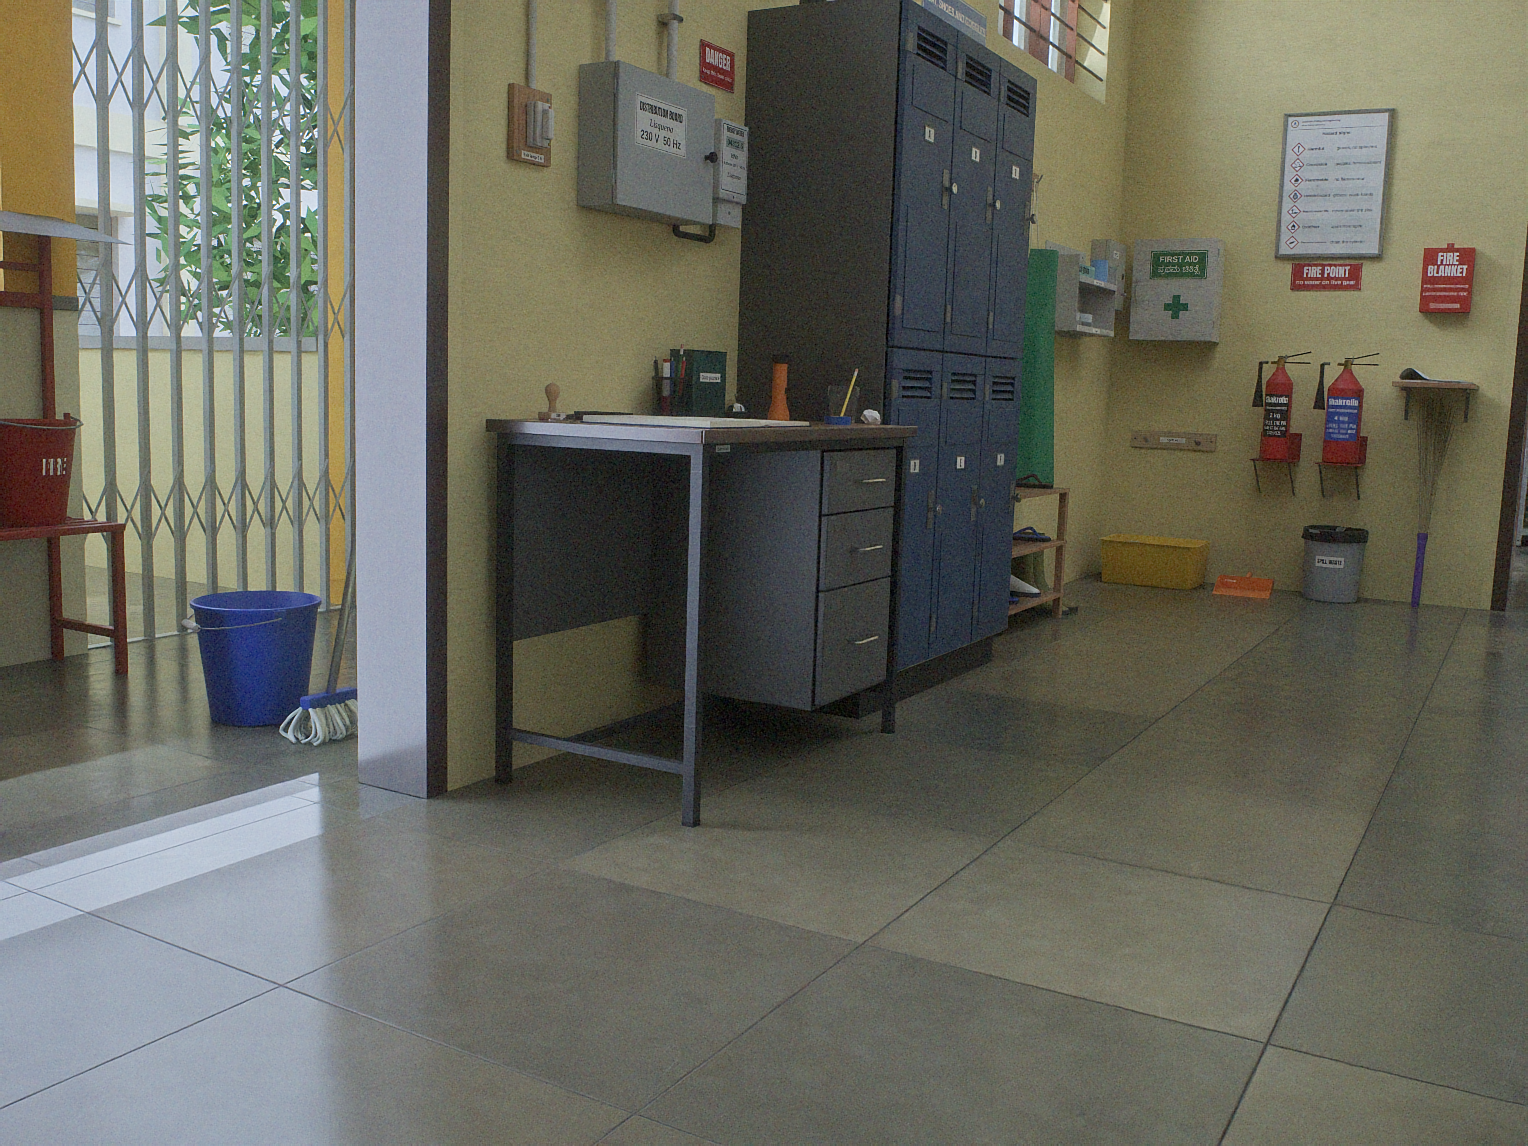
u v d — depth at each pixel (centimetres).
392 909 216.2
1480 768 322.4
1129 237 644.9
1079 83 614.6
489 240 274.2
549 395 279.4
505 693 282.6
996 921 219.9
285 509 469.4
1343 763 323.7
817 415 350.0
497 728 284.4
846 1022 182.9
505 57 272.8
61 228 358.2
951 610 386.7
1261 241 615.3
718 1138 153.3
